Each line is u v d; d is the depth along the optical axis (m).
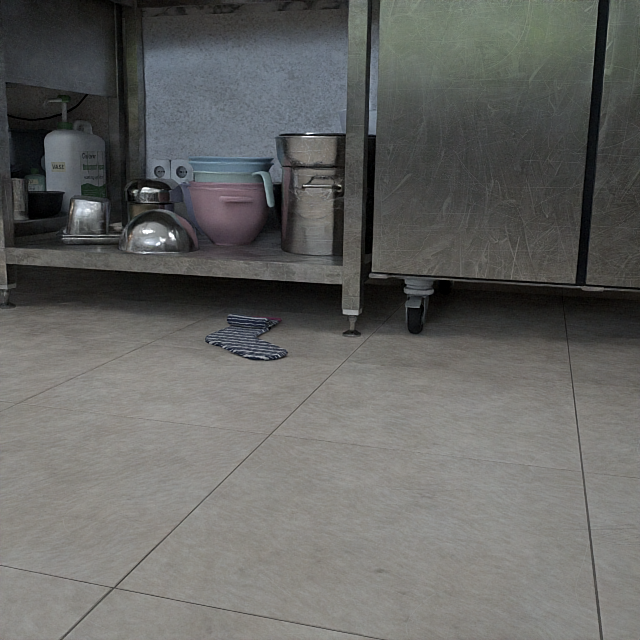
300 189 1.811
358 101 1.584
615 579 0.720
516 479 0.947
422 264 1.627
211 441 1.058
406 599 0.684
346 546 0.776
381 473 0.959
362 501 0.880
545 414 1.194
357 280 1.658
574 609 0.671
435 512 0.855
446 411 1.201
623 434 1.110
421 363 1.482
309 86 2.348
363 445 1.054
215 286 2.325
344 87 2.319
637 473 0.970
